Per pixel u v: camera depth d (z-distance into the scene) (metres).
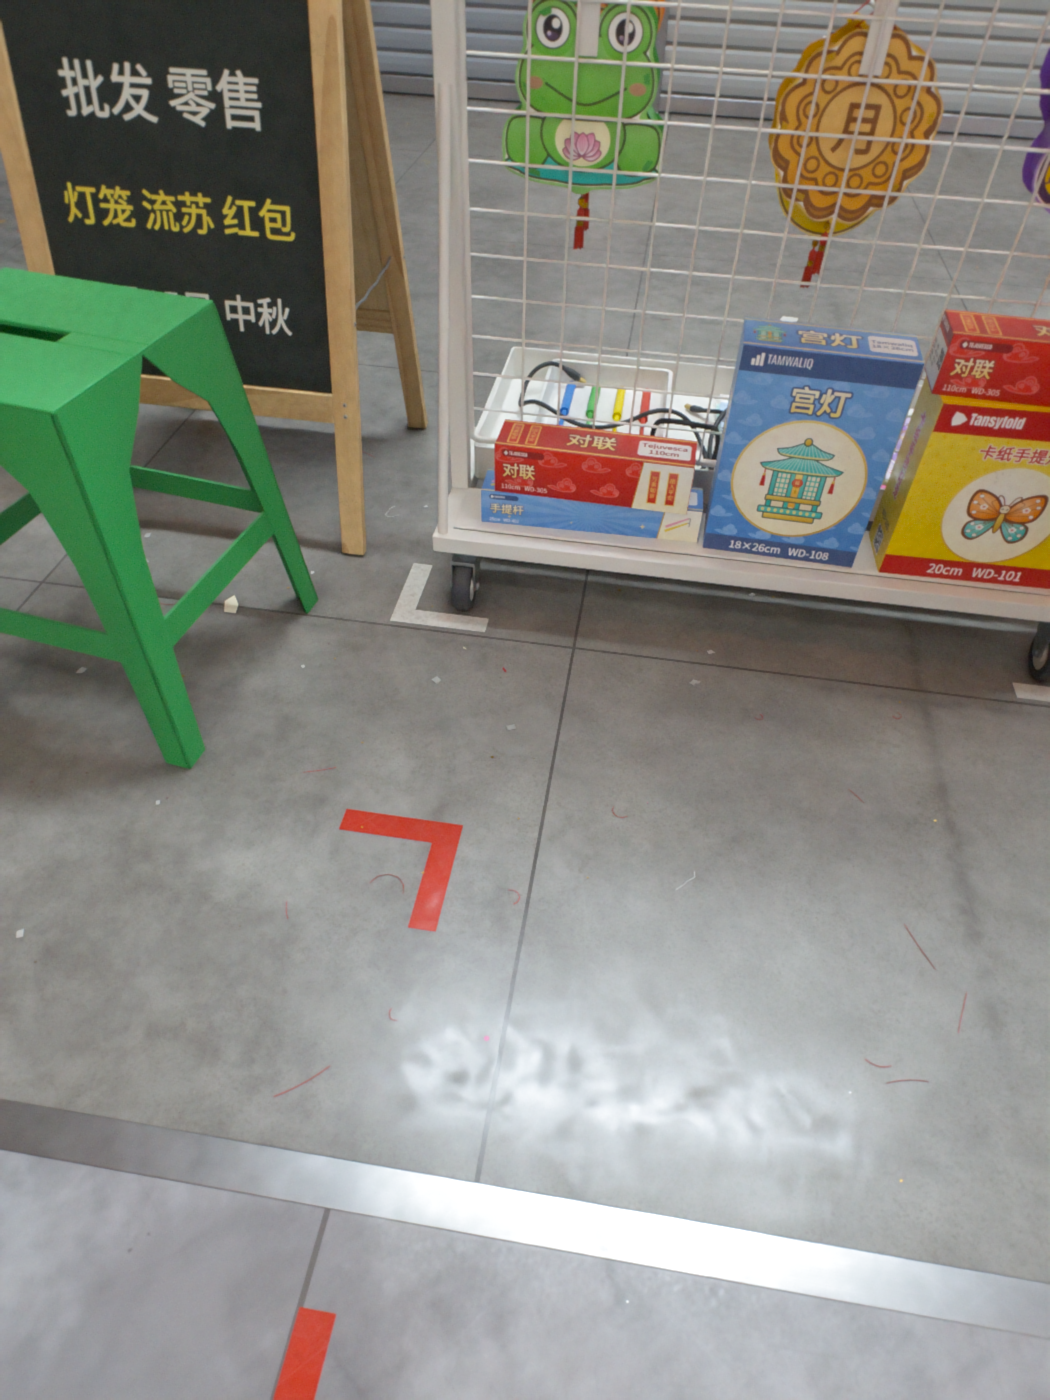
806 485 1.101
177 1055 0.825
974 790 1.081
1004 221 2.630
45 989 0.867
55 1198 0.739
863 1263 0.723
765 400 1.035
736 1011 0.872
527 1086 0.815
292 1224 0.731
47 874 0.958
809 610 1.316
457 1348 0.676
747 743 1.124
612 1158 0.774
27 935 0.907
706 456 1.352
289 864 0.976
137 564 0.919
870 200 0.976
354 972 0.889
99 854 0.978
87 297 0.959
